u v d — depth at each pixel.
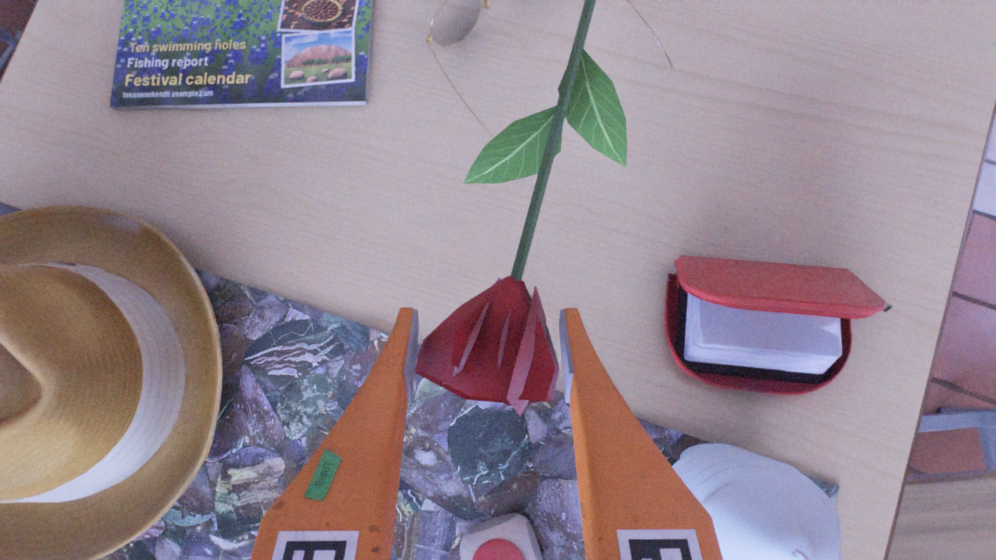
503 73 0.495
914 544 0.461
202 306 0.478
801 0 0.480
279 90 0.506
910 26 0.468
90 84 0.531
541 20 0.499
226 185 0.504
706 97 0.475
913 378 0.429
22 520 0.470
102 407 0.407
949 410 1.062
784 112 0.467
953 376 1.113
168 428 0.466
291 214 0.494
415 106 0.498
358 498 0.126
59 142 0.525
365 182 0.492
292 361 0.472
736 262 0.430
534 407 0.449
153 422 0.450
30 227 0.504
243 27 0.519
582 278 0.463
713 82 0.477
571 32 0.495
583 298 0.460
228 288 0.487
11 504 0.472
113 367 0.415
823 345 0.405
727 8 0.485
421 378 0.460
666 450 0.435
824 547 0.289
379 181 0.491
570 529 0.433
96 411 0.404
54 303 0.412
